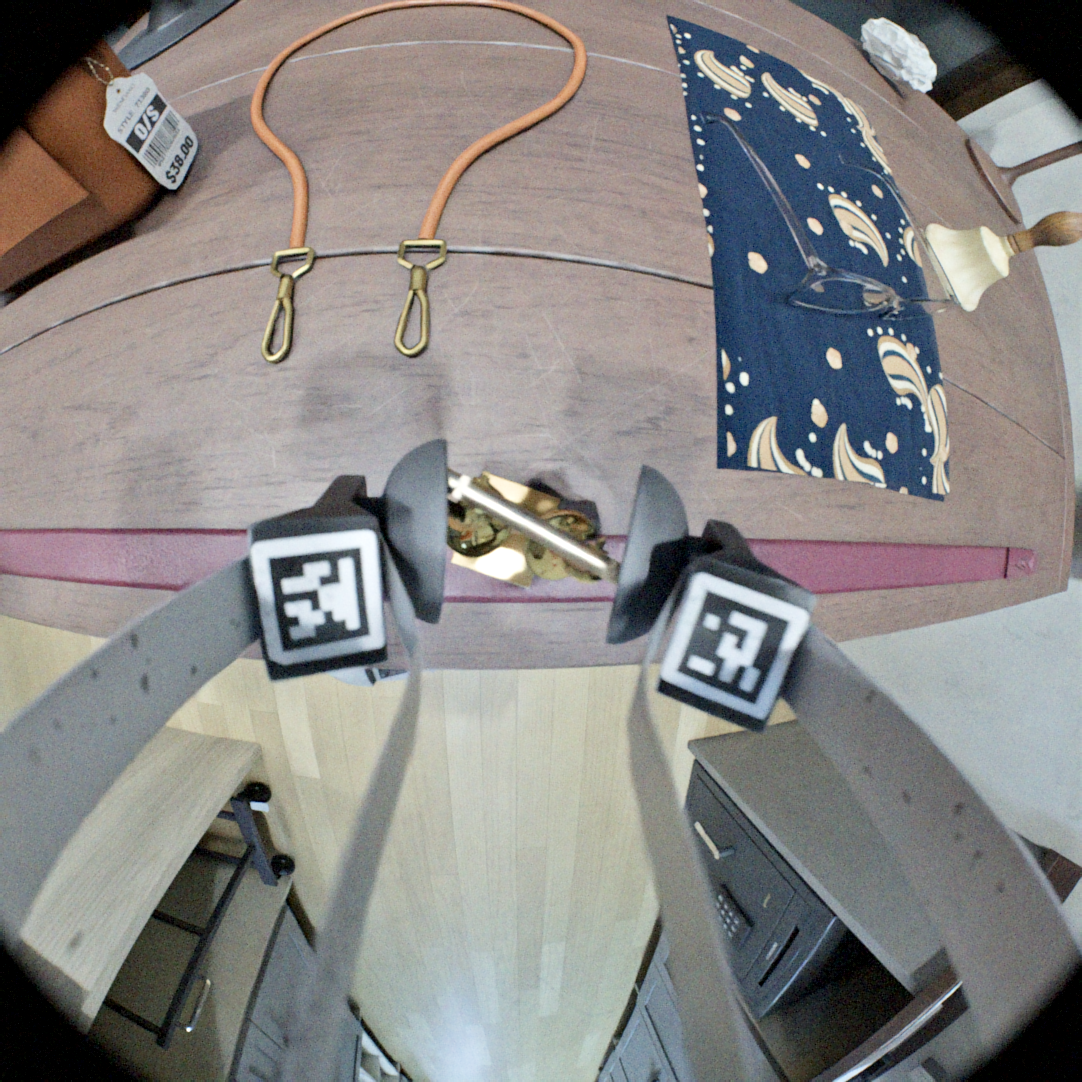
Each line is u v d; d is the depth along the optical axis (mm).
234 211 133
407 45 130
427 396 162
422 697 919
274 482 155
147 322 132
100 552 137
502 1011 1107
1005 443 236
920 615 224
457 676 927
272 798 878
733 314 177
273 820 883
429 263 151
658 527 78
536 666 181
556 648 182
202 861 825
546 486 174
